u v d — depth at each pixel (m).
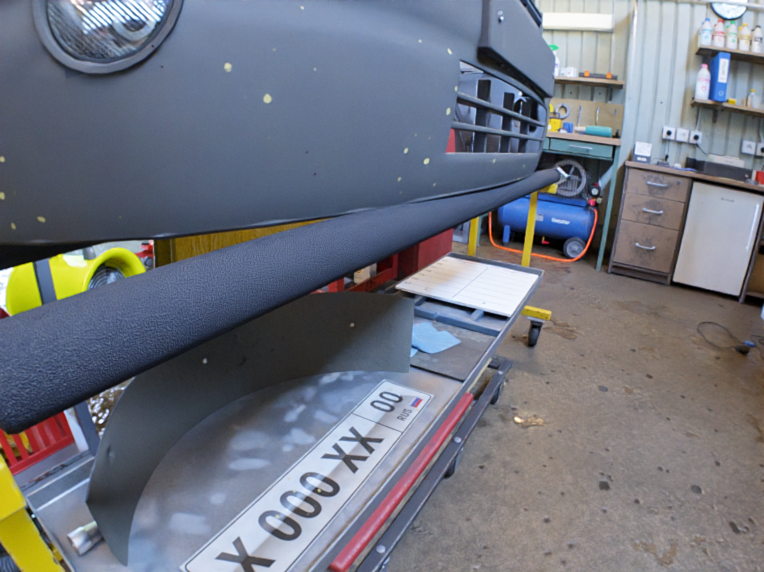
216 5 0.234
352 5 0.296
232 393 0.742
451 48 0.409
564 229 2.832
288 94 0.288
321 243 0.321
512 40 0.516
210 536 0.468
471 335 1.022
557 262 2.778
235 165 0.293
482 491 0.927
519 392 1.324
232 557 0.441
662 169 2.194
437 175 0.478
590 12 2.551
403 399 0.780
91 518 0.458
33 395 0.147
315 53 0.286
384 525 0.736
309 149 0.322
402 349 0.856
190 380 0.653
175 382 0.620
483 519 0.847
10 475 0.144
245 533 0.477
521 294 1.248
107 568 0.395
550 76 0.793
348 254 0.345
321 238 0.323
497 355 1.554
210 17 0.234
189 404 0.656
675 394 1.287
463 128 0.484
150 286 0.208
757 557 0.651
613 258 2.539
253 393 0.777
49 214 0.263
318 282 0.320
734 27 1.951
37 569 0.204
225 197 0.302
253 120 0.282
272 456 0.622
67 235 0.276
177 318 0.213
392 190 0.420
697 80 2.192
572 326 1.812
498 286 1.307
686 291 2.337
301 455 0.629
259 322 0.750
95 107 0.230
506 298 1.213
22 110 0.220
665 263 2.361
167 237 0.296
